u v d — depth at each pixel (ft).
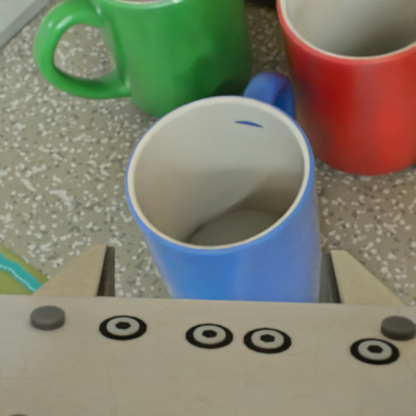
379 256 1.767
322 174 1.865
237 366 0.594
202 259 1.468
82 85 1.897
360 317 0.646
